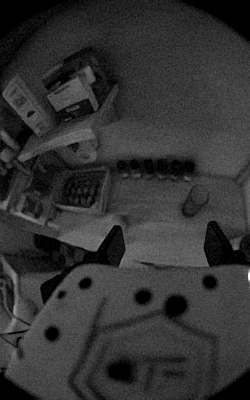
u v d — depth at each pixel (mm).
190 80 165
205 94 181
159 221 484
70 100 146
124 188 579
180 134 336
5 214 301
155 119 311
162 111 278
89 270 52
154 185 542
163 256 434
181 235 440
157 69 167
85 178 665
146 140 401
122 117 327
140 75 191
